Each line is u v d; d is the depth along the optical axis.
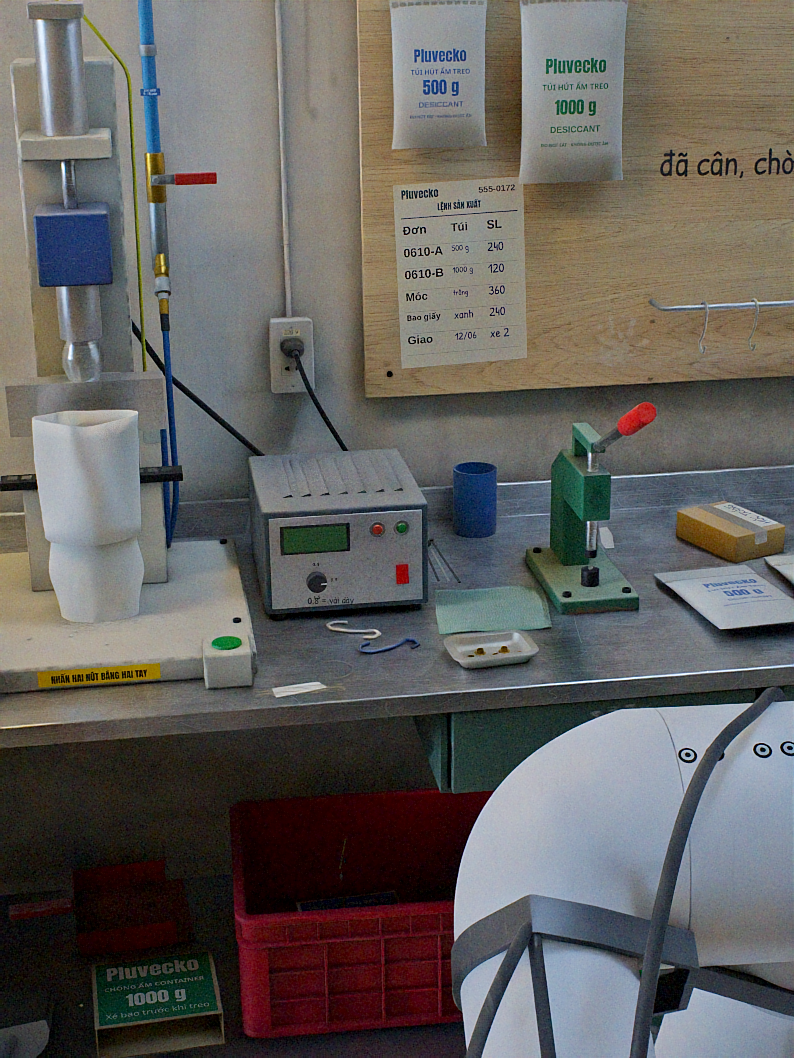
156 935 2.797
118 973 2.635
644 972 0.587
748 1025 0.834
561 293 2.766
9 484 2.413
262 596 2.490
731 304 2.748
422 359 2.766
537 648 2.301
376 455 2.642
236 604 2.426
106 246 2.299
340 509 2.409
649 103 2.685
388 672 2.281
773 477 2.929
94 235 2.291
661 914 0.597
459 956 0.706
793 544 2.733
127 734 2.167
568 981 0.674
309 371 2.729
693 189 2.742
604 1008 0.669
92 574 2.328
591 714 2.276
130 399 2.404
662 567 2.642
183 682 2.259
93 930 2.850
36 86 2.316
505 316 2.763
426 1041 2.556
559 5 2.578
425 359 2.767
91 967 2.652
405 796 2.836
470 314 2.753
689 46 2.664
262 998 2.525
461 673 2.275
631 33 2.644
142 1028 2.593
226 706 2.187
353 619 2.458
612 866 0.707
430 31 2.556
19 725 2.143
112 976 2.628
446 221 2.696
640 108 2.685
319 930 2.496
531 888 0.700
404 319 2.739
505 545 2.746
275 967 2.521
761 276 2.810
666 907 0.599
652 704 2.286
